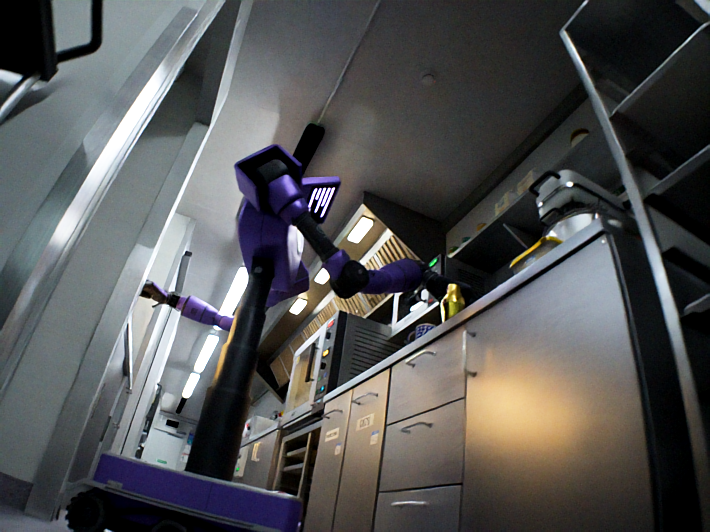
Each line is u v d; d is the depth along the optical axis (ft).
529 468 2.842
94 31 2.649
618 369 2.406
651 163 2.919
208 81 6.935
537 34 6.268
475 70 7.144
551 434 2.764
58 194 2.389
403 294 8.613
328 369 8.020
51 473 4.586
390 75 7.677
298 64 7.920
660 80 2.779
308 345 9.893
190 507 4.063
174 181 6.946
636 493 1.988
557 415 2.774
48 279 2.421
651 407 2.171
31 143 2.504
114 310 5.699
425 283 6.058
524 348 3.344
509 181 8.387
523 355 3.329
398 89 7.884
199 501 4.089
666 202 2.638
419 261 6.278
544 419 2.878
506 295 3.790
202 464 4.610
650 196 2.644
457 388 4.062
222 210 12.179
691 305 2.153
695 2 2.537
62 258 2.545
